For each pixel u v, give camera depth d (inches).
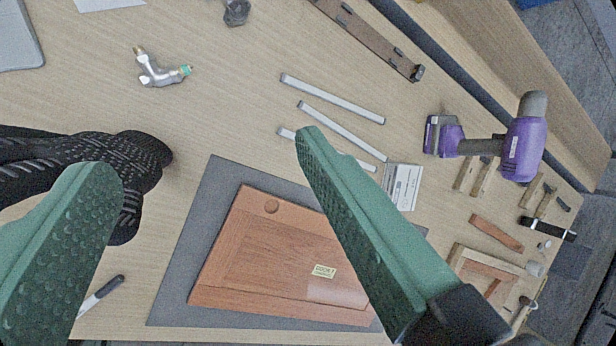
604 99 112.22
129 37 15.16
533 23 81.13
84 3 14.03
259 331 23.89
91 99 15.11
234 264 20.44
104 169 3.89
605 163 44.81
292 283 23.20
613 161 131.67
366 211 2.86
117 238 6.94
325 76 20.73
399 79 23.76
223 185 19.23
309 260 23.38
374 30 21.30
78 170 3.54
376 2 21.90
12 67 13.31
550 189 39.16
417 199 28.49
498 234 35.83
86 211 3.32
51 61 14.06
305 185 22.29
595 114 111.76
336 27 20.16
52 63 14.10
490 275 36.17
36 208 2.94
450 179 30.02
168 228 18.51
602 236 149.97
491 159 31.18
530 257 43.03
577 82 99.72
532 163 18.38
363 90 22.46
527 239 41.15
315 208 23.03
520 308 46.04
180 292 19.77
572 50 93.38
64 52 14.19
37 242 2.56
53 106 14.52
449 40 24.13
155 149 14.52
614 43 16.03
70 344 29.08
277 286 22.61
